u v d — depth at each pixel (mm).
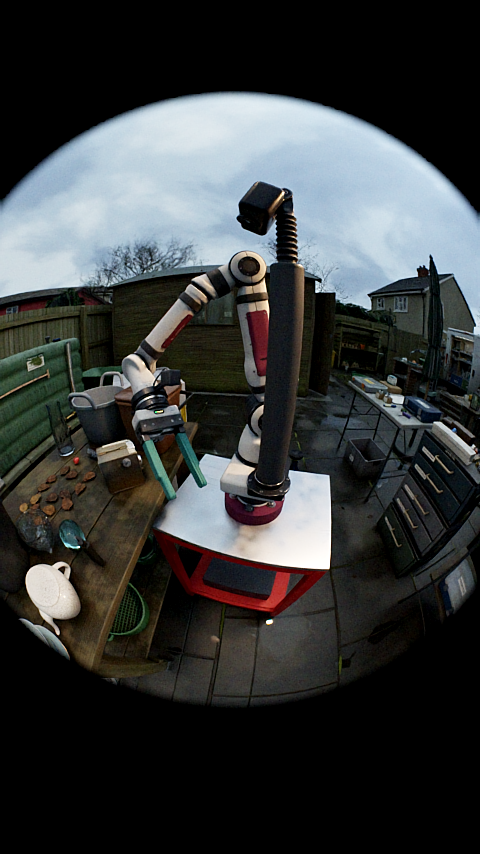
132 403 340
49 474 472
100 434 672
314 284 2882
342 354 6567
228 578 684
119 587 231
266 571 717
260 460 375
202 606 671
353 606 549
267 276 2930
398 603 410
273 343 296
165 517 501
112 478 469
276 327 285
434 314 1280
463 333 2971
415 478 815
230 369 3529
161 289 3113
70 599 124
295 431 2501
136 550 334
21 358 1104
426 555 504
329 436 2376
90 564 256
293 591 444
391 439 2219
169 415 354
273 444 345
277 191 179
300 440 2306
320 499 573
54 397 1657
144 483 541
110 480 466
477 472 364
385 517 1002
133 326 3372
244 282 339
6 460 885
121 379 823
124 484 497
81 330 2893
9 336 1340
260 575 698
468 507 363
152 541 727
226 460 773
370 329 5556
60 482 458
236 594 665
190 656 337
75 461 548
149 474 581
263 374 403
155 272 3925
